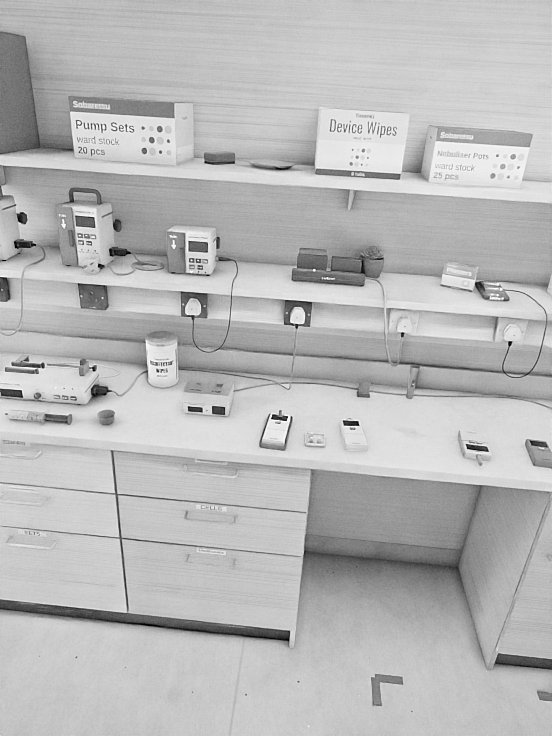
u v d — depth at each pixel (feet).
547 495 5.391
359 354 6.624
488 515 6.960
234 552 5.948
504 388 6.599
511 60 5.136
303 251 5.621
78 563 6.222
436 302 5.283
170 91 5.491
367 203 5.824
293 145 5.624
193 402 5.760
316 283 5.617
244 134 5.615
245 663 6.469
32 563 6.284
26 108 5.444
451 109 5.360
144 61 5.389
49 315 6.727
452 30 5.067
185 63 5.367
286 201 5.882
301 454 5.302
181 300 5.507
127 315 6.641
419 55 5.178
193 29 5.232
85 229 5.446
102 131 4.980
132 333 6.745
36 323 6.791
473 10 4.985
